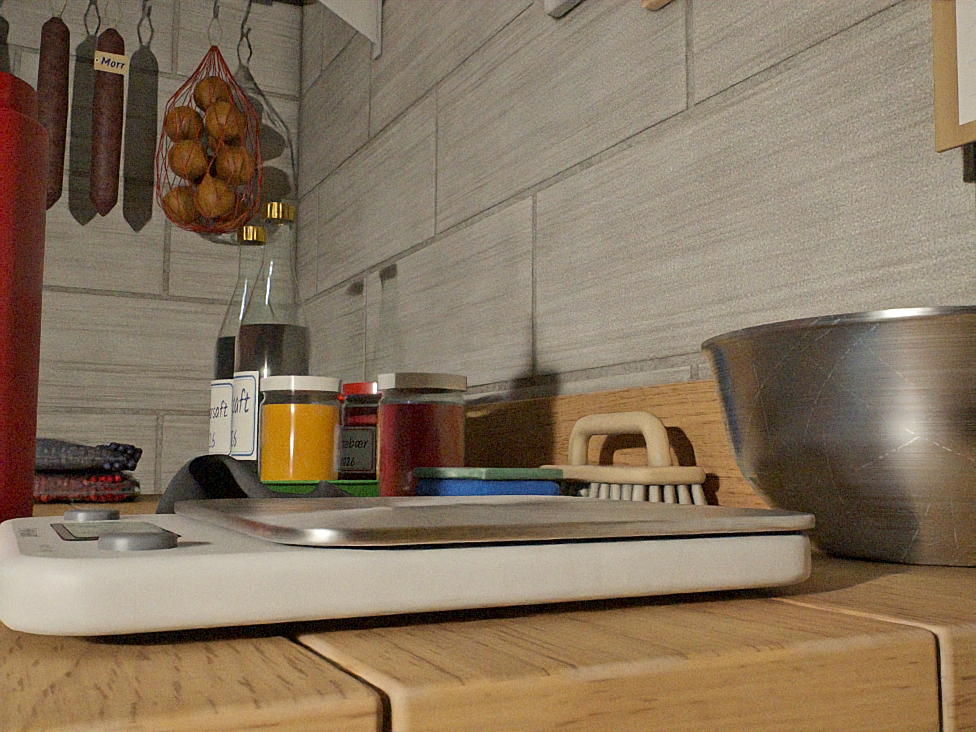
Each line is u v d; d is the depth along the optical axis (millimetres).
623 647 200
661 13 806
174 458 1643
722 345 399
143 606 188
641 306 810
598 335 865
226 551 206
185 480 349
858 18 618
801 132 656
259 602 199
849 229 614
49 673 172
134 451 868
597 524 237
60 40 1455
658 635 214
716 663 194
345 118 1553
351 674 182
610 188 860
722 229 723
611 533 238
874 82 603
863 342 339
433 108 1232
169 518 320
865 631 221
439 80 1221
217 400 1021
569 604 260
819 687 206
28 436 339
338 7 1400
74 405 1578
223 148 1590
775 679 201
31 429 342
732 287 710
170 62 1698
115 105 1483
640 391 768
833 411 350
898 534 357
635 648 199
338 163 1574
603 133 875
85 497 824
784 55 675
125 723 143
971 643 230
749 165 700
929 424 331
